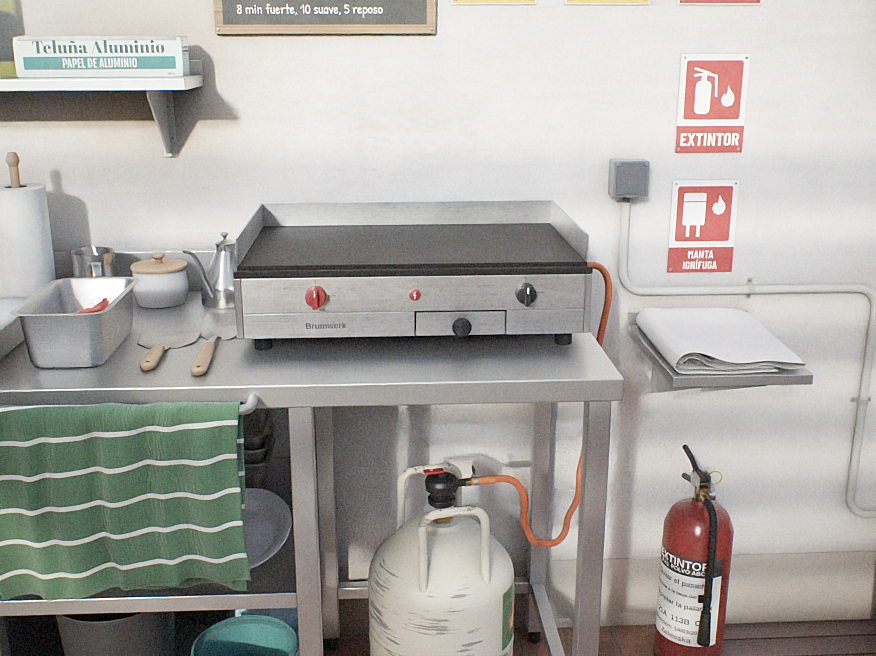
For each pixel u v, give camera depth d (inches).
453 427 89.89
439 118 81.82
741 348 77.36
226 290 77.71
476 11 79.53
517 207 81.41
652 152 83.60
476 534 75.93
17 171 76.56
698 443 91.64
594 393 62.12
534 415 86.96
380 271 65.38
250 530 74.66
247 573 61.60
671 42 81.07
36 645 77.66
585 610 68.00
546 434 87.49
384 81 80.73
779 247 86.60
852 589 96.95
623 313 87.60
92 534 60.23
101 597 66.13
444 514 71.86
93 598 66.03
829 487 93.69
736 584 96.09
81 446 58.59
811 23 81.21
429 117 81.76
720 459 92.24
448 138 82.34
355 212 80.82
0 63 78.35
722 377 74.15
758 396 90.60
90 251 80.58
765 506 93.92
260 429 86.22
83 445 58.63
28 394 60.19
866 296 88.34
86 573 60.70
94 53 74.34
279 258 68.89
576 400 62.19
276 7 78.07
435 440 90.17
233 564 61.48
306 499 64.48
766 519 94.33
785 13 80.88
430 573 73.29
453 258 68.78
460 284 65.93
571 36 80.52
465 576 73.39
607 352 88.58
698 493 85.09
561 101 81.98
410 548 74.76
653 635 95.09
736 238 86.16
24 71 74.38
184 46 75.81
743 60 81.62
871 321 88.31
